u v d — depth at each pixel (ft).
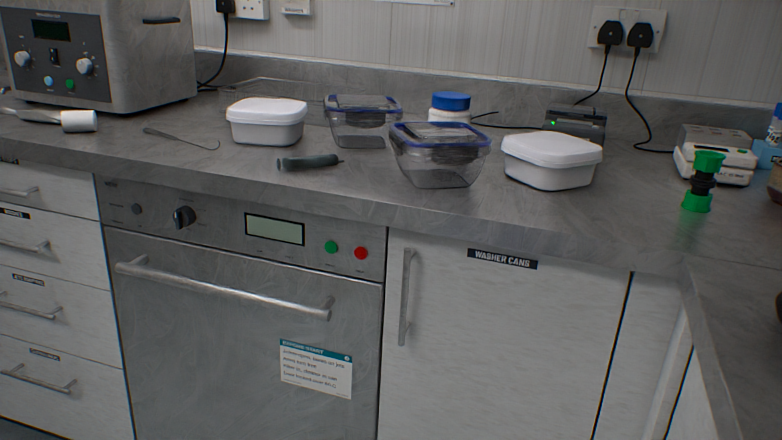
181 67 4.603
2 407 4.953
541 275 2.948
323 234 3.278
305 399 3.786
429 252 3.105
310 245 3.334
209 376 3.997
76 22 3.969
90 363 4.359
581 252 2.702
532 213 2.895
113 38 3.950
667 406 2.790
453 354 3.291
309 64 4.991
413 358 3.391
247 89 5.270
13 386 4.788
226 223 3.470
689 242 2.663
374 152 3.740
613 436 3.153
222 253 3.565
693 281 2.309
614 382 3.034
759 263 2.494
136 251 3.789
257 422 4.010
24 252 4.144
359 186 3.128
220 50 5.267
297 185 3.091
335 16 4.815
